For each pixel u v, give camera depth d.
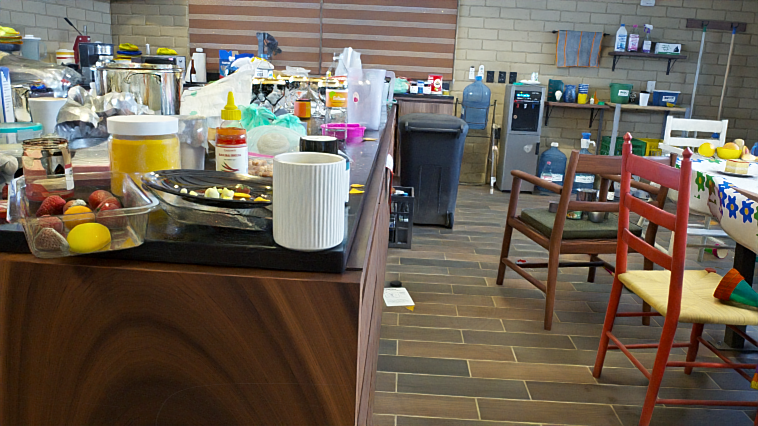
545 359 2.242
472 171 5.734
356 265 0.700
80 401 0.715
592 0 5.257
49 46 4.538
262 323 0.673
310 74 5.552
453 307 2.703
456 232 3.963
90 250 0.617
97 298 0.674
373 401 1.730
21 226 0.701
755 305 1.693
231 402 0.704
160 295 0.669
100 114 1.099
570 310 2.727
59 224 0.650
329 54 5.440
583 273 3.252
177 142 0.890
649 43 5.212
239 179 0.888
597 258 3.027
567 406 1.924
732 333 2.359
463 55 5.439
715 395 2.019
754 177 2.352
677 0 5.218
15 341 0.696
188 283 0.664
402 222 3.611
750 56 5.319
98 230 0.641
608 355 2.294
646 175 1.723
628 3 5.248
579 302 2.829
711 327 2.595
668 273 2.013
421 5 5.286
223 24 5.407
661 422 1.847
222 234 0.711
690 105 5.468
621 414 1.886
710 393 2.032
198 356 0.689
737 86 5.399
